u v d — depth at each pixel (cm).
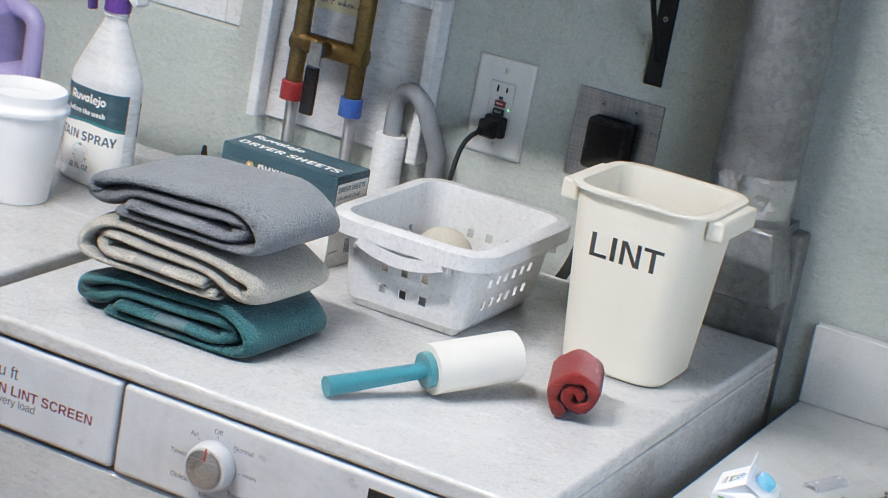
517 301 267.9
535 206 273.1
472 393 238.8
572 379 234.3
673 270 244.8
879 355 270.5
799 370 277.7
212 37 306.8
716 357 265.5
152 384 228.9
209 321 235.8
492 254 250.3
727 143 266.0
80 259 262.1
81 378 232.5
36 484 238.3
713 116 276.6
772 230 266.4
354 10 295.5
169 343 236.8
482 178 292.4
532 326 264.2
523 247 256.3
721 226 242.9
